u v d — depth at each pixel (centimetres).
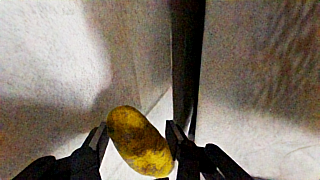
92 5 11.4
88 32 11.3
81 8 10.5
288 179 32.4
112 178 16.7
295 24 20.2
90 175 5.8
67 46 9.8
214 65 27.5
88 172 6.0
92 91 12.4
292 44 21.3
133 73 19.3
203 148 9.8
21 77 7.6
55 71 9.2
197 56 105.1
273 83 24.7
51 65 8.9
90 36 11.5
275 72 23.9
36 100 8.4
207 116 33.6
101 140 9.4
